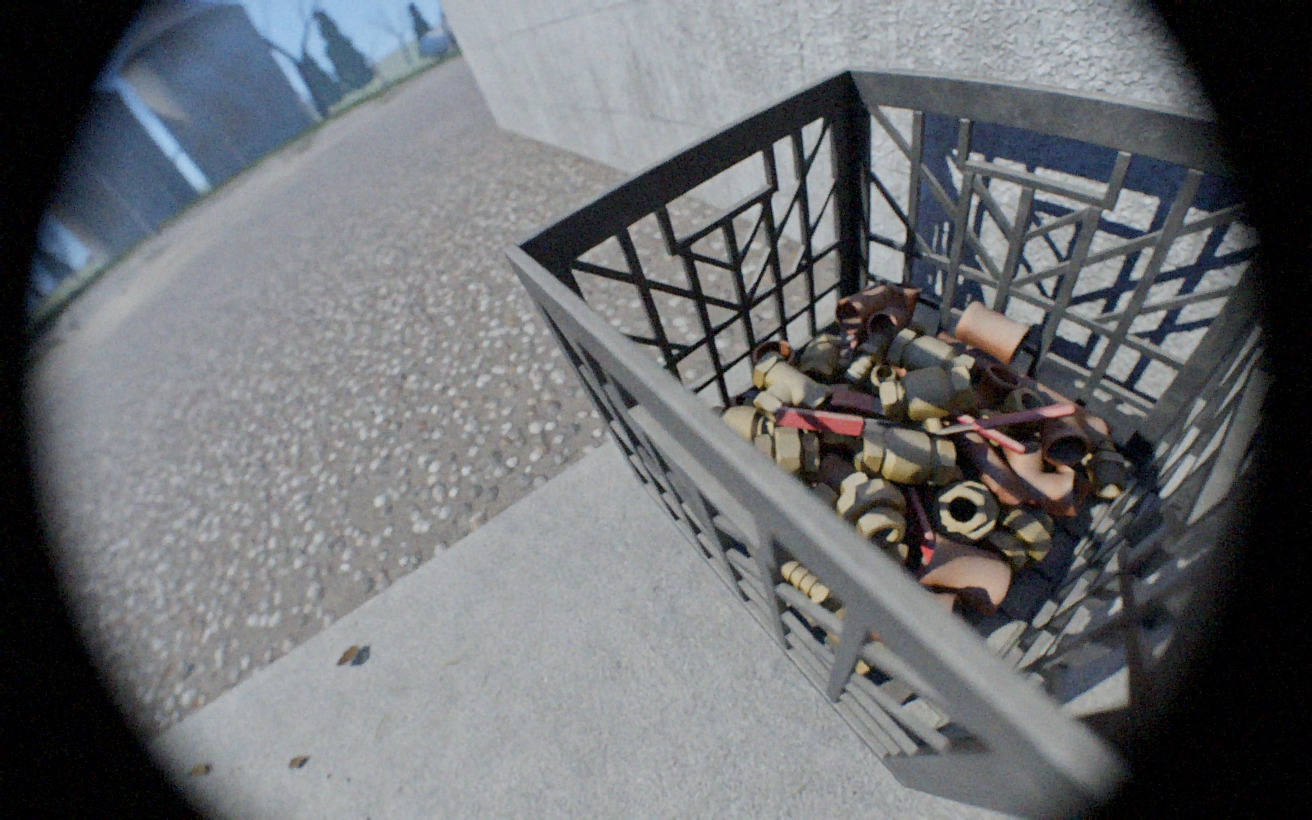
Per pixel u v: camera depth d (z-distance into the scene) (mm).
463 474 561
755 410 381
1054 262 356
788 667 313
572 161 1286
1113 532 239
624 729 313
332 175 2988
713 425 137
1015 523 277
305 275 1411
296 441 732
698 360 577
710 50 582
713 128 690
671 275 724
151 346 1646
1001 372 341
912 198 368
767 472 121
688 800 270
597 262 822
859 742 266
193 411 987
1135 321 314
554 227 276
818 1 404
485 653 383
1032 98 241
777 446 328
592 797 285
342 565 513
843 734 272
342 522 564
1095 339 355
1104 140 220
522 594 415
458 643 396
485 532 476
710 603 363
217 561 583
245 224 3086
